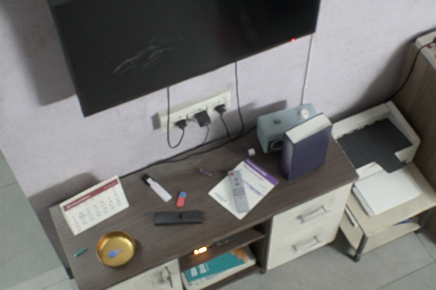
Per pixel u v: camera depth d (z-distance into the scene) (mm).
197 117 2189
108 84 1749
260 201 2299
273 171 2363
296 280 2800
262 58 2186
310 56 2287
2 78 1745
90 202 2185
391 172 2527
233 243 2471
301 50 2249
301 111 2336
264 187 2327
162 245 2212
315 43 2253
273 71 2274
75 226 2208
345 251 2870
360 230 2840
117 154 2251
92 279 2149
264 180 2342
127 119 2123
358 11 2217
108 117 2072
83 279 2149
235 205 2282
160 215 2245
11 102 1830
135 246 2210
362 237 2661
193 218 2243
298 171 2318
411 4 2325
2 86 1768
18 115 1884
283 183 2336
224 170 2366
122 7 1557
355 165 2566
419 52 2472
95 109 1806
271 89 2356
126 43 1657
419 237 2904
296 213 2401
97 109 1810
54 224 2424
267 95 2376
